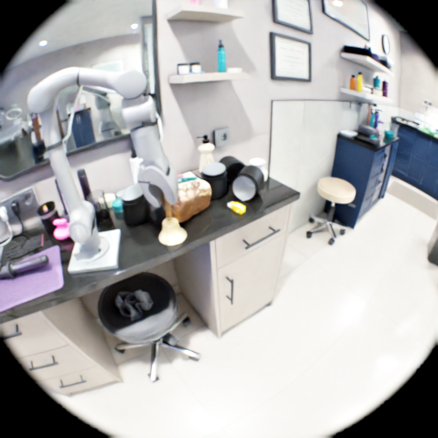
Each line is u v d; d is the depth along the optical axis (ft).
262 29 3.061
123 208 2.343
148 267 2.009
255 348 3.562
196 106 3.178
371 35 4.930
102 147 2.663
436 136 6.419
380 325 3.459
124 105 1.436
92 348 2.473
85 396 2.379
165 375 3.085
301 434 1.929
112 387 2.703
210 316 3.536
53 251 2.007
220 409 2.543
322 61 4.185
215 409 2.544
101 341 3.184
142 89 1.389
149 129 1.574
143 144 1.613
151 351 3.192
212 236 2.311
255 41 3.125
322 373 2.912
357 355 3.041
